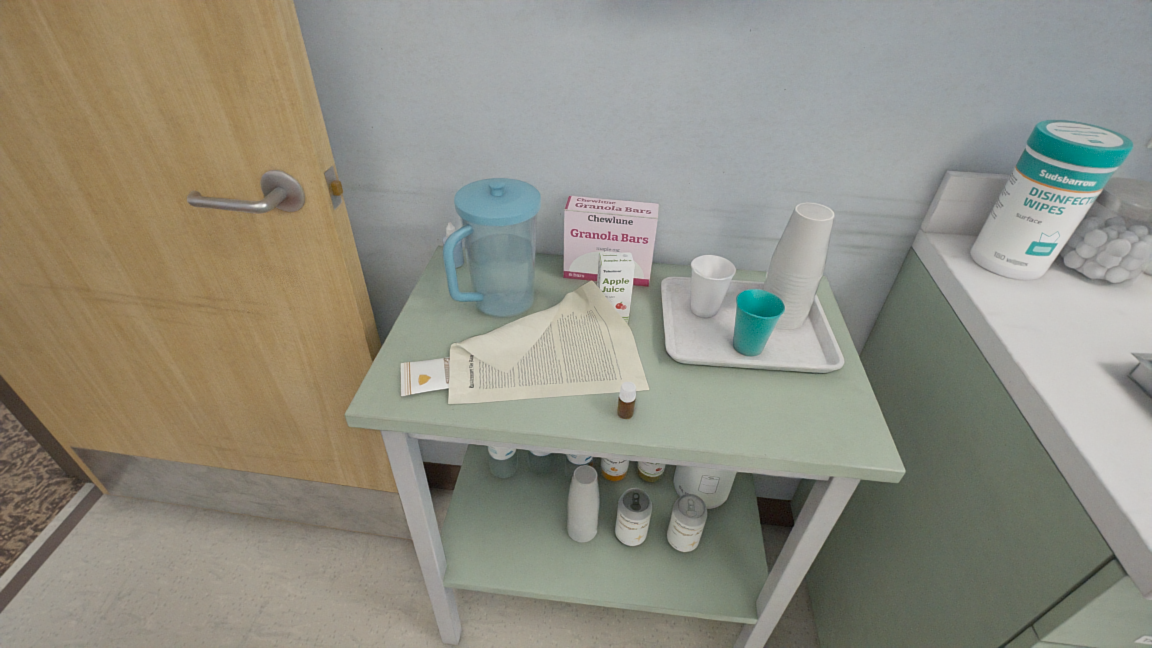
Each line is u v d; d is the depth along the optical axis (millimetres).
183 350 1113
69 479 1590
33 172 890
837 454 722
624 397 733
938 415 854
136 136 823
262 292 984
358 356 1052
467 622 1323
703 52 829
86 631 1287
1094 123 834
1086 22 757
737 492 1261
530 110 910
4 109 826
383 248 1112
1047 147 742
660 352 861
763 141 901
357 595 1364
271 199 811
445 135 952
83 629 1290
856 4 771
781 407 781
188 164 840
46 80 787
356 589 1375
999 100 828
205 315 1041
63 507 1523
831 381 823
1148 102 809
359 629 1305
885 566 969
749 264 1046
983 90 822
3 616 1307
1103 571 559
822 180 931
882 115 858
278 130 785
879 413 777
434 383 785
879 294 1057
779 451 723
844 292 1063
